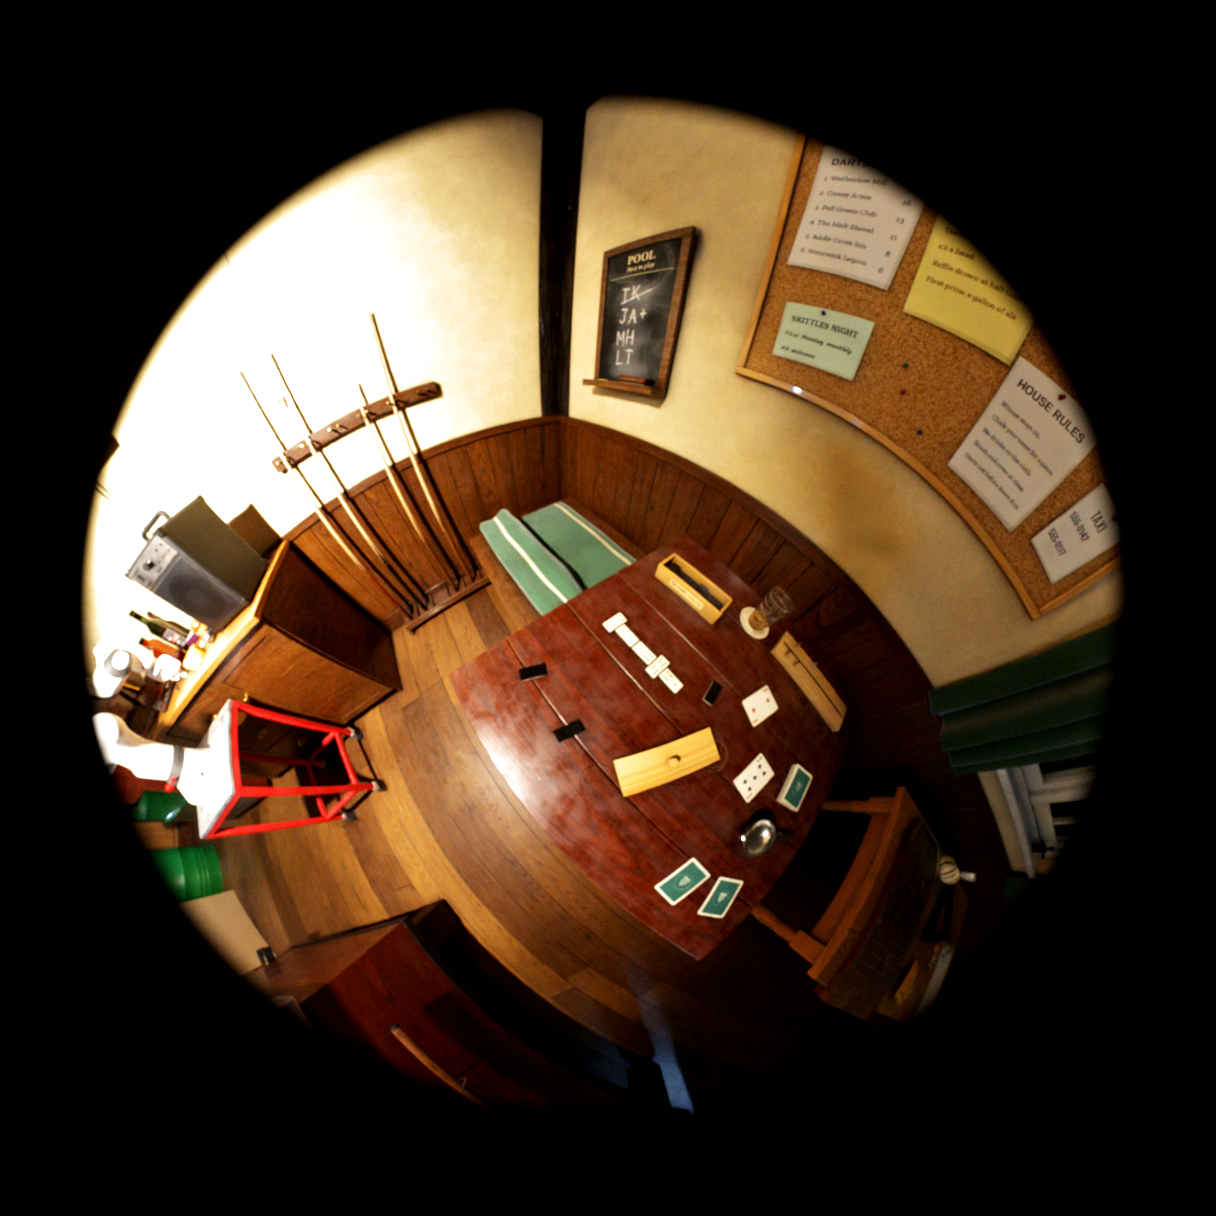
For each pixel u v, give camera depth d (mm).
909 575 246
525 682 400
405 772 719
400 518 788
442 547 1079
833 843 526
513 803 753
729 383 366
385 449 534
